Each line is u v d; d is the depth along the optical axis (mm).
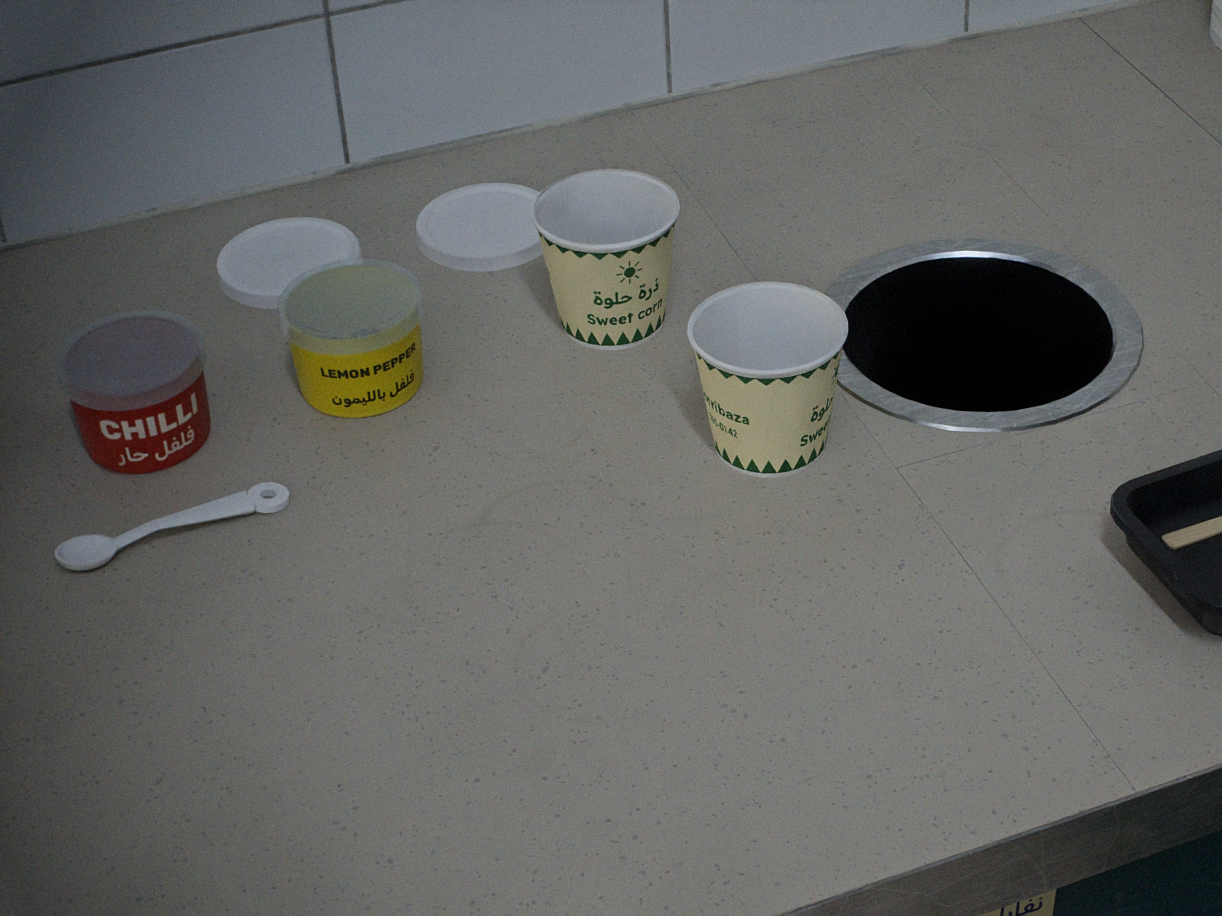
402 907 869
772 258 1224
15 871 878
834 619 1000
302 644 984
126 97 1209
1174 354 1158
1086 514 1058
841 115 1345
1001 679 971
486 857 889
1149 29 1436
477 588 1014
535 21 1290
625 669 974
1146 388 1135
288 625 993
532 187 1280
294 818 904
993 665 978
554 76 1317
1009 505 1063
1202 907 1050
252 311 1183
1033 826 905
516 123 1325
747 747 938
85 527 1044
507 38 1288
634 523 1050
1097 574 1025
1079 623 999
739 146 1316
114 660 974
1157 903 1031
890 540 1042
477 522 1050
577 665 976
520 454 1089
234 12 1207
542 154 1308
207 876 879
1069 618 1002
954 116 1346
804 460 1077
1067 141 1324
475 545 1037
